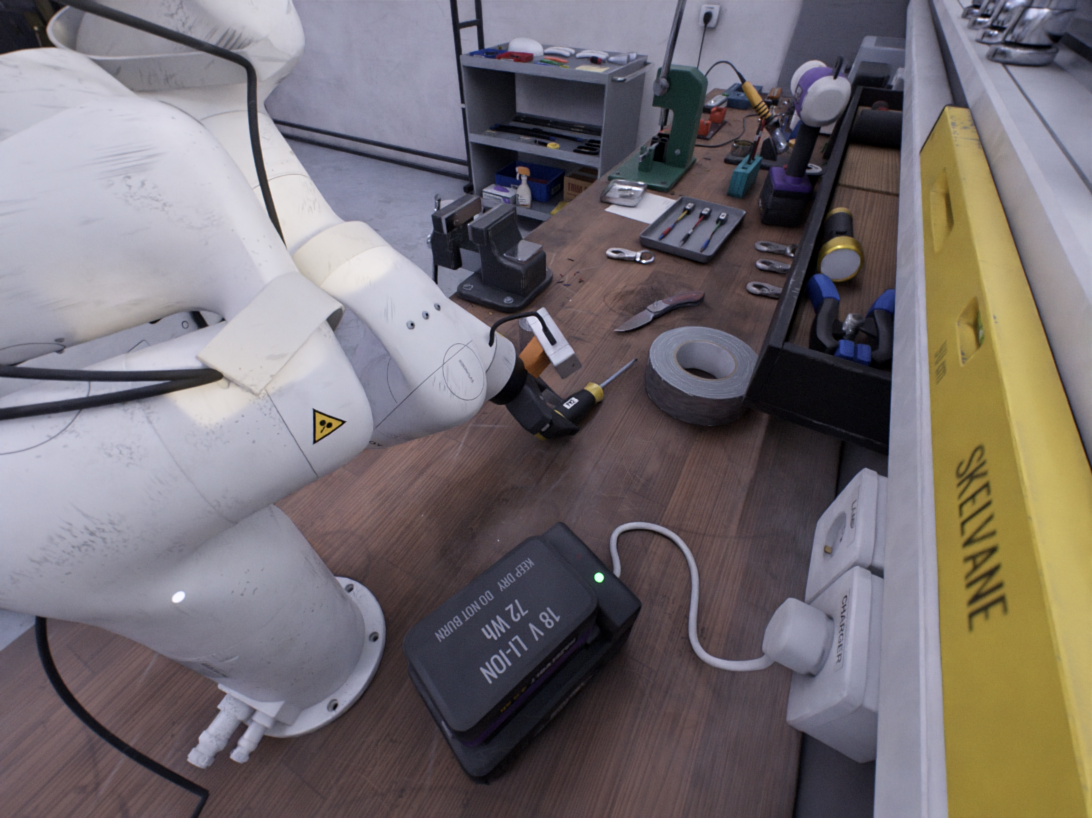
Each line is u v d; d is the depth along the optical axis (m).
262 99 0.304
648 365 0.619
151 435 0.185
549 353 0.467
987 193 0.331
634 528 0.486
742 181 1.075
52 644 0.408
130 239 0.193
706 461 0.554
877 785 0.165
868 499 0.319
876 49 1.408
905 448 0.254
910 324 0.326
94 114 0.189
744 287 0.825
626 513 0.504
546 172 3.170
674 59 2.531
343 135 3.787
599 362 0.679
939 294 0.301
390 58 3.363
